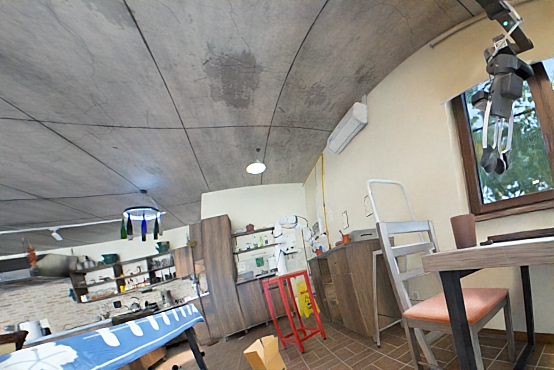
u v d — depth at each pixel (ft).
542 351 3.756
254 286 6.744
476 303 2.722
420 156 4.634
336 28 1.767
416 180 4.866
